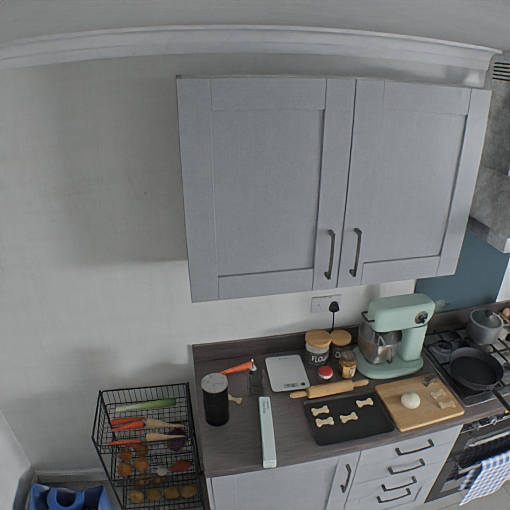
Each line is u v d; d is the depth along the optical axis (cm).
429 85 114.0
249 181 119.0
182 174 113.1
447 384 168.0
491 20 68.8
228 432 148.1
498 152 147.1
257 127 112.0
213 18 99.4
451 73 145.4
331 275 138.9
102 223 147.5
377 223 134.1
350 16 89.4
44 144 130.0
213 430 148.8
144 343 176.1
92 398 185.6
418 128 121.0
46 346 167.2
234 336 183.6
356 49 133.6
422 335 173.8
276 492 151.1
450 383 167.7
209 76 104.7
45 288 154.7
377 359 170.6
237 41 125.7
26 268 149.2
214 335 181.2
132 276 160.0
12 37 98.0
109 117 130.8
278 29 120.2
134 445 162.7
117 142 135.2
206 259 126.9
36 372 172.6
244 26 117.9
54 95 123.4
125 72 125.1
